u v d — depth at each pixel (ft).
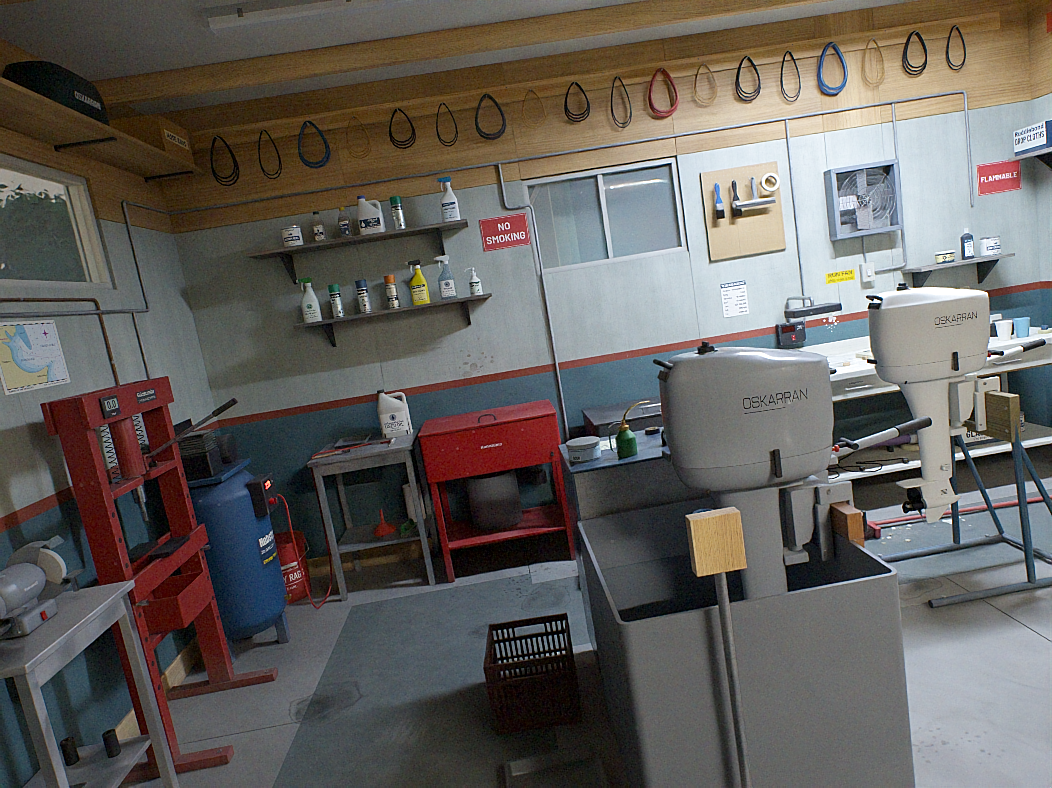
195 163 13.482
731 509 5.206
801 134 14.220
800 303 14.725
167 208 13.571
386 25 11.000
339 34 11.049
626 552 8.100
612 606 5.791
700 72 13.841
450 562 13.193
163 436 9.977
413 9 10.577
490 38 11.611
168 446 9.367
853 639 5.610
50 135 9.671
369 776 8.044
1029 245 14.897
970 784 6.530
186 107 13.253
